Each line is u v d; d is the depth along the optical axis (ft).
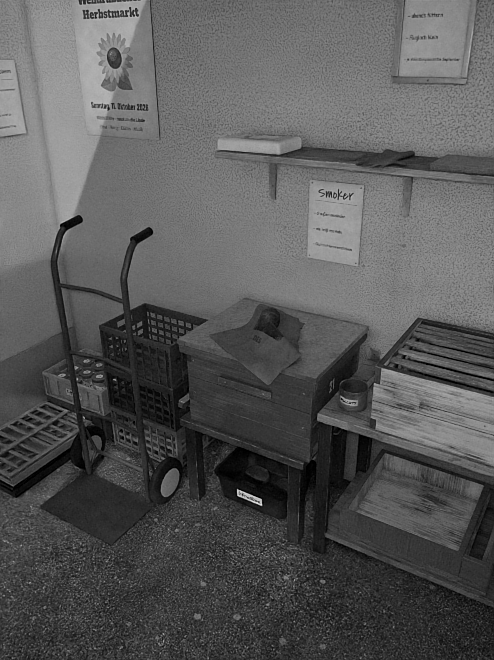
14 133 8.738
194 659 6.099
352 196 6.899
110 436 9.552
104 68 8.101
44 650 6.205
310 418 6.624
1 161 8.690
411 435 6.019
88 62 8.208
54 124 9.025
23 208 9.200
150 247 8.930
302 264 7.628
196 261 8.554
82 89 8.449
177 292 8.986
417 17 5.829
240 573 7.097
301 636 6.324
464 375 5.781
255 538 7.602
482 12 5.534
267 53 6.805
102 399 9.187
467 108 5.915
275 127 7.104
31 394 10.138
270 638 6.308
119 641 6.294
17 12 8.366
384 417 6.111
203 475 8.189
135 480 8.651
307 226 7.381
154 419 8.690
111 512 8.024
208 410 7.460
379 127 6.450
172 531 7.729
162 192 8.405
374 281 7.179
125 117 8.229
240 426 7.264
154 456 9.027
